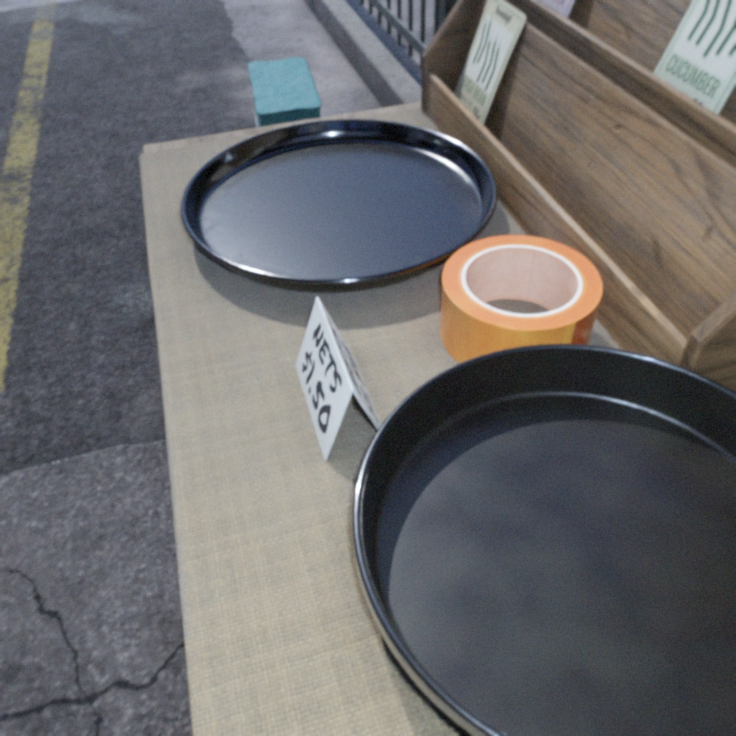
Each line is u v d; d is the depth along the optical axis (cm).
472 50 70.8
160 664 110.1
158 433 145.6
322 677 33.0
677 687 31.5
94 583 120.8
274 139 69.9
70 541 127.2
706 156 44.2
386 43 271.7
